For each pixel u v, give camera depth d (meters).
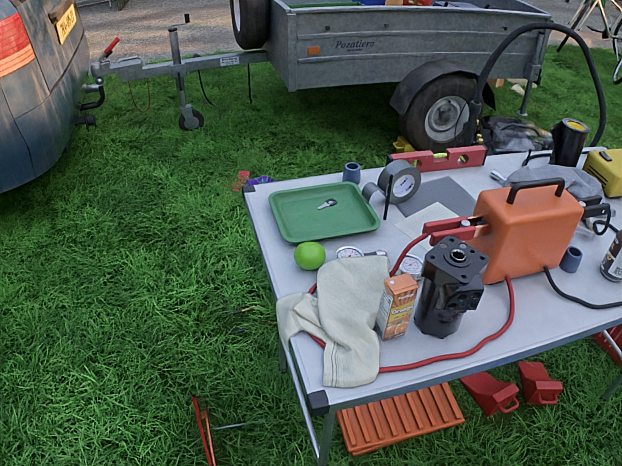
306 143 2.571
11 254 1.969
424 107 2.241
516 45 2.226
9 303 1.769
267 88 3.136
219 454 1.321
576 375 1.438
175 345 1.625
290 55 2.044
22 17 1.610
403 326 0.752
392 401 1.384
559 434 1.275
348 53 2.112
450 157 1.115
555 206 0.750
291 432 1.353
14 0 1.562
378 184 1.016
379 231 0.970
